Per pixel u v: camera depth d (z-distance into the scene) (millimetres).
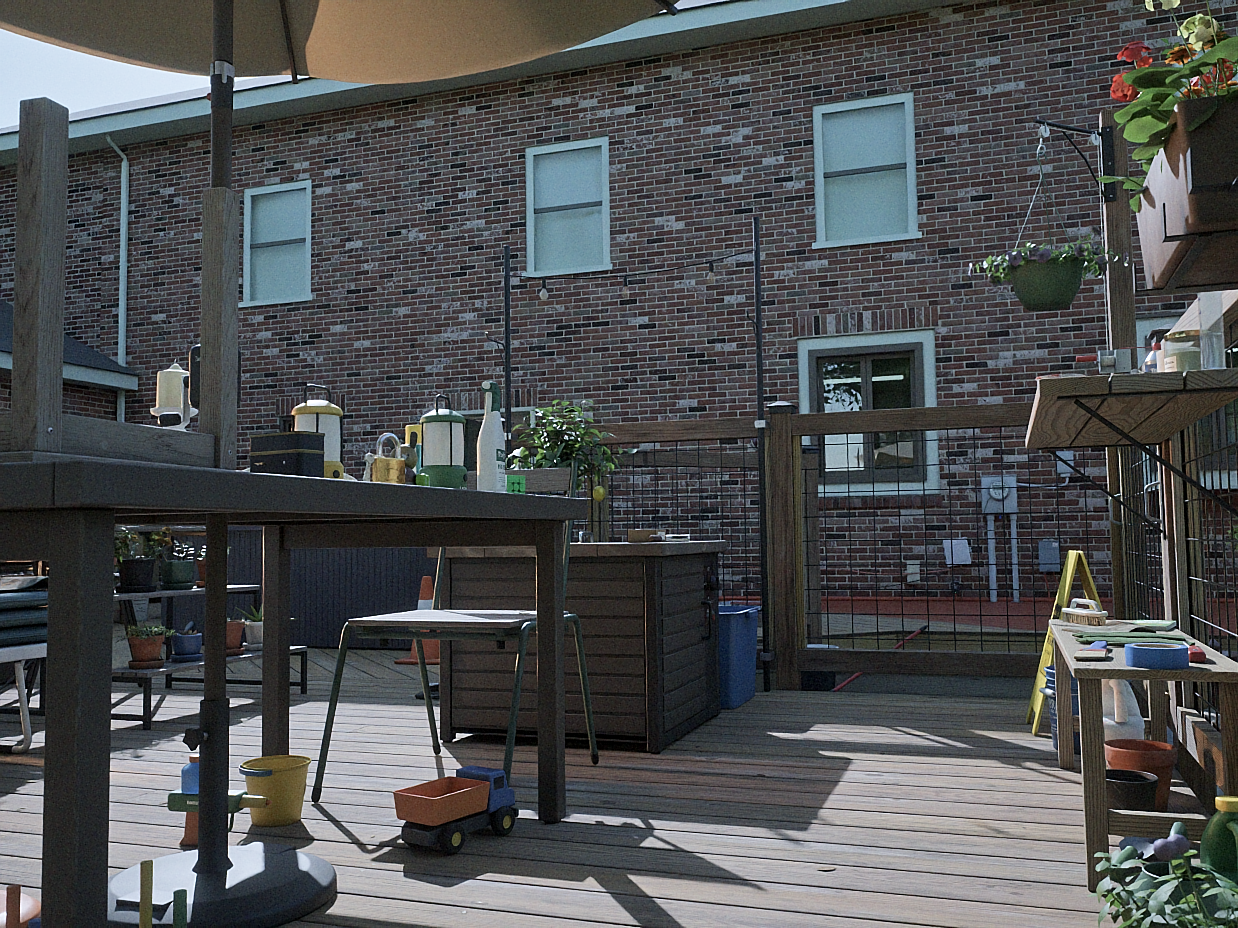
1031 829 2357
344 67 3129
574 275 11739
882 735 3480
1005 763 3033
